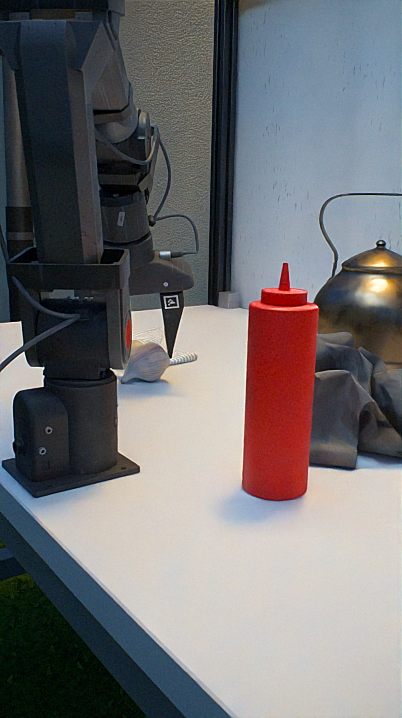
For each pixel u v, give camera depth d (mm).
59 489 531
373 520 494
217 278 1529
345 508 514
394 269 873
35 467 534
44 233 488
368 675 326
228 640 353
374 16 1136
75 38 422
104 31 431
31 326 525
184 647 346
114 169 751
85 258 499
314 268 1346
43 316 533
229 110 1460
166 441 654
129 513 499
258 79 1405
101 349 532
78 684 1287
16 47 421
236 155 1501
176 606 383
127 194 735
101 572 417
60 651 1384
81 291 799
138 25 1891
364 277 881
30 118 442
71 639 1425
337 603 388
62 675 1311
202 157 1723
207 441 657
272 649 346
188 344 1117
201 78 1686
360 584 408
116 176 717
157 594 394
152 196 1938
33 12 469
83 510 502
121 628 387
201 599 390
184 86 1749
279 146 1375
